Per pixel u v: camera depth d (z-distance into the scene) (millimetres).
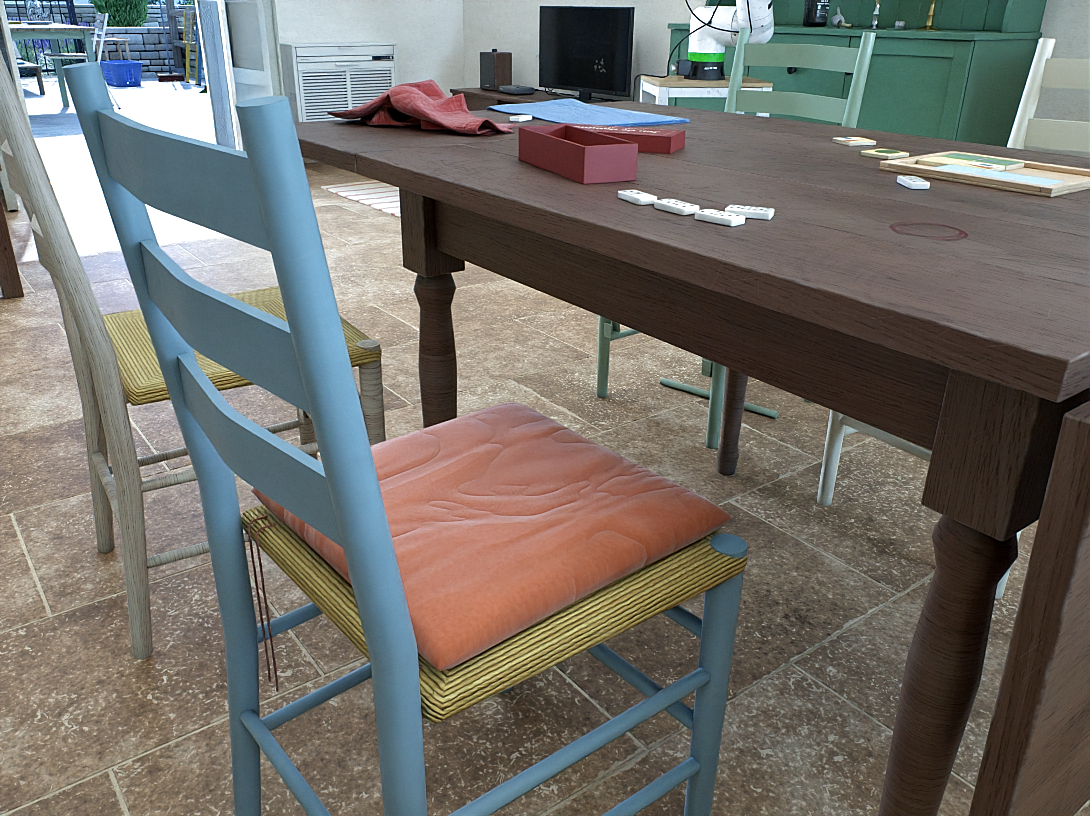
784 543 1723
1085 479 562
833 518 1810
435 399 1406
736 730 1276
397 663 651
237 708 1011
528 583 770
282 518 906
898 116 3235
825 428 2197
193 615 1500
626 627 813
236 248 3730
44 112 8111
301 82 5336
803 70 3497
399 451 987
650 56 4752
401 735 679
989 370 596
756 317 839
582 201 984
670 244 812
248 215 525
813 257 774
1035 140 1744
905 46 3144
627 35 4528
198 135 6845
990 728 662
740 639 1460
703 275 786
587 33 4738
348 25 5600
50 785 1172
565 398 2347
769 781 1192
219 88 5155
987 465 667
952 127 3078
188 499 1849
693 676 944
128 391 1250
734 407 1900
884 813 849
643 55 4791
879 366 744
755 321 842
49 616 1496
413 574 776
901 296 672
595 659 1411
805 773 1206
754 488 1921
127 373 1297
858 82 2018
